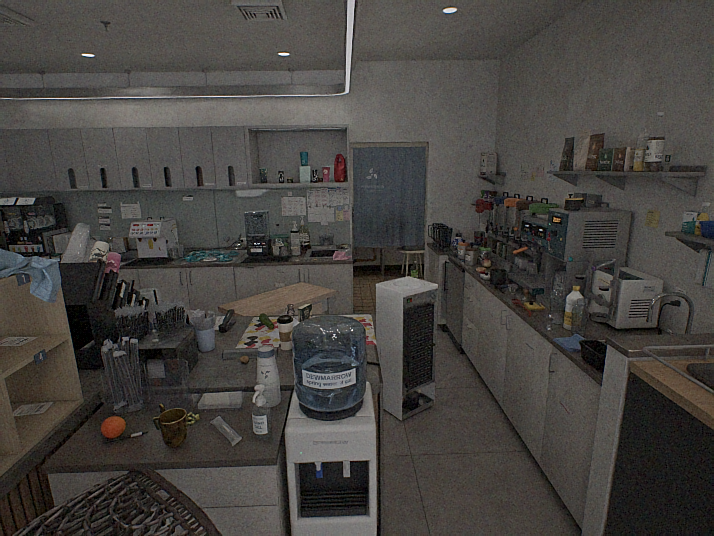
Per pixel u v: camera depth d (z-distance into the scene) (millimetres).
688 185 2049
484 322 3332
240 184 4361
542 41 3590
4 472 1284
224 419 1558
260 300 3443
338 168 4417
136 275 4096
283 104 4590
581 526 1992
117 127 4591
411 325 2847
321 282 4175
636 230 2487
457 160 4795
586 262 2537
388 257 7402
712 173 1965
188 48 3620
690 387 1401
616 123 2645
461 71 4568
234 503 1395
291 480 1429
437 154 4772
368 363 1953
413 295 2852
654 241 2344
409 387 2953
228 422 1539
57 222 4599
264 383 1606
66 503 966
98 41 3381
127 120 4577
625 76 2551
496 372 3088
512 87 4244
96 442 1438
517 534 2092
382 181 4881
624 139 2573
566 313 2304
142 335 1996
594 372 1839
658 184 2304
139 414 1599
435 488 2399
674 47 2170
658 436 1465
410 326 2843
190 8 2724
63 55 3769
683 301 2146
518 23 3398
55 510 945
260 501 1396
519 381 2676
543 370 2342
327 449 1400
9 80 4444
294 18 2939
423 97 4620
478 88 4616
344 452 1405
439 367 3836
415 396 3102
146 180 4321
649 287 2221
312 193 4819
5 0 2547
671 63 2193
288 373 1877
